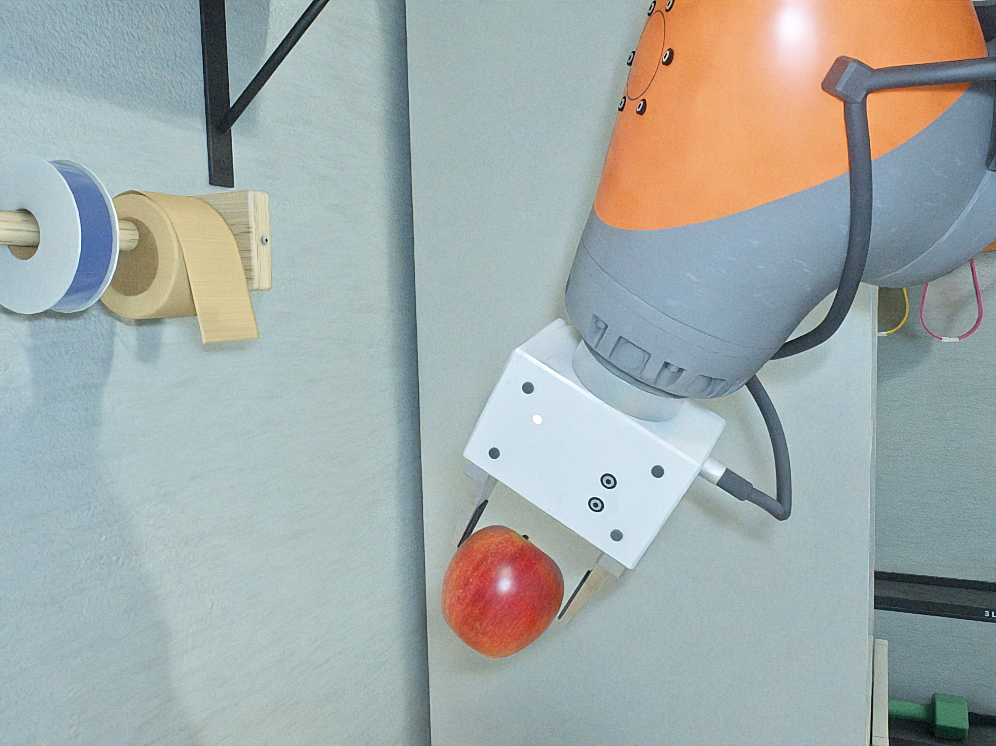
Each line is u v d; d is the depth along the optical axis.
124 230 0.443
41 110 0.474
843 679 0.690
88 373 0.504
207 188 0.591
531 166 0.760
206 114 0.586
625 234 0.348
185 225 0.452
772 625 0.709
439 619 0.842
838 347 0.668
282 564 0.670
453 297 0.804
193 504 0.583
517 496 0.795
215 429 0.601
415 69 0.798
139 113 0.536
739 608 0.719
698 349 0.353
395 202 0.818
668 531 0.738
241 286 0.477
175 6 0.562
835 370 0.671
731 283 0.333
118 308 0.462
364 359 0.772
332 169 0.724
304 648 0.697
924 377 1.586
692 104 0.307
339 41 0.731
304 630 0.697
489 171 0.777
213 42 0.588
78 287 0.398
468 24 0.772
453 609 0.462
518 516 0.796
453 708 0.845
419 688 0.873
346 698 0.753
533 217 0.763
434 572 0.840
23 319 0.466
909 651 1.639
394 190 0.816
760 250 0.323
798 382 0.683
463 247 0.794
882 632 1.656
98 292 0.411
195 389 0.583
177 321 0.567
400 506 0.834
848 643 0.685
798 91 0.289
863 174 0.291
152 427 0.549
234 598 0.621
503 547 0.463
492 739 0.830
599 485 0.411
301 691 0.694
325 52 0.713
